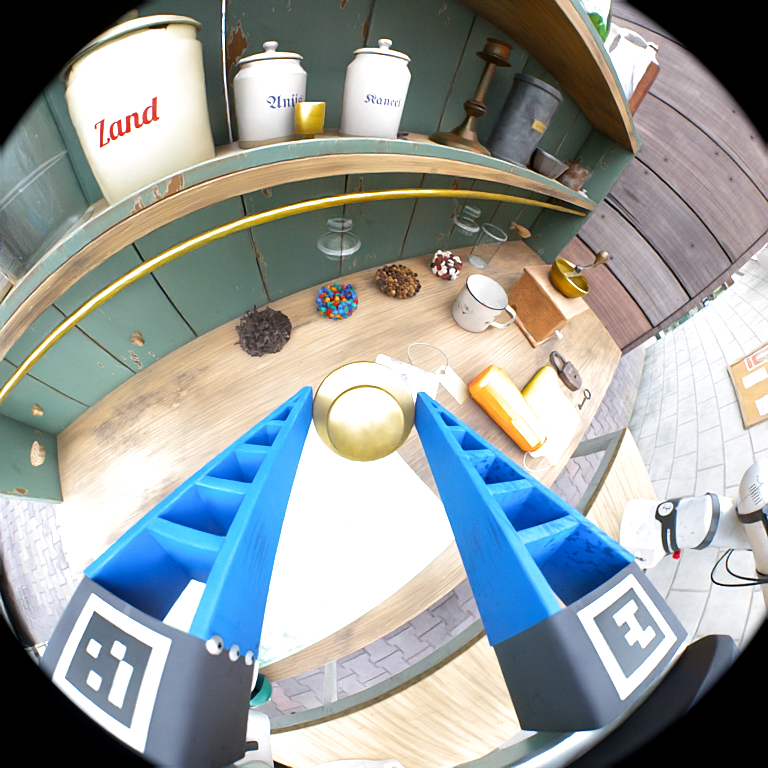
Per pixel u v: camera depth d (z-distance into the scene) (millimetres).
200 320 301
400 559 248
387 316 404
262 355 321
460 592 902
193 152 79
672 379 1345
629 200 331
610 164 284
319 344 358
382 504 276
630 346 540
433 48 97
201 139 77
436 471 79
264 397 309
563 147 310
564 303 364
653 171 214
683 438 815
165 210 81
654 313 424
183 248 115
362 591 223
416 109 182
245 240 248
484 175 192
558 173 279
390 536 260
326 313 361
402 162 146
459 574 251
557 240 566
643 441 1232
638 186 281
